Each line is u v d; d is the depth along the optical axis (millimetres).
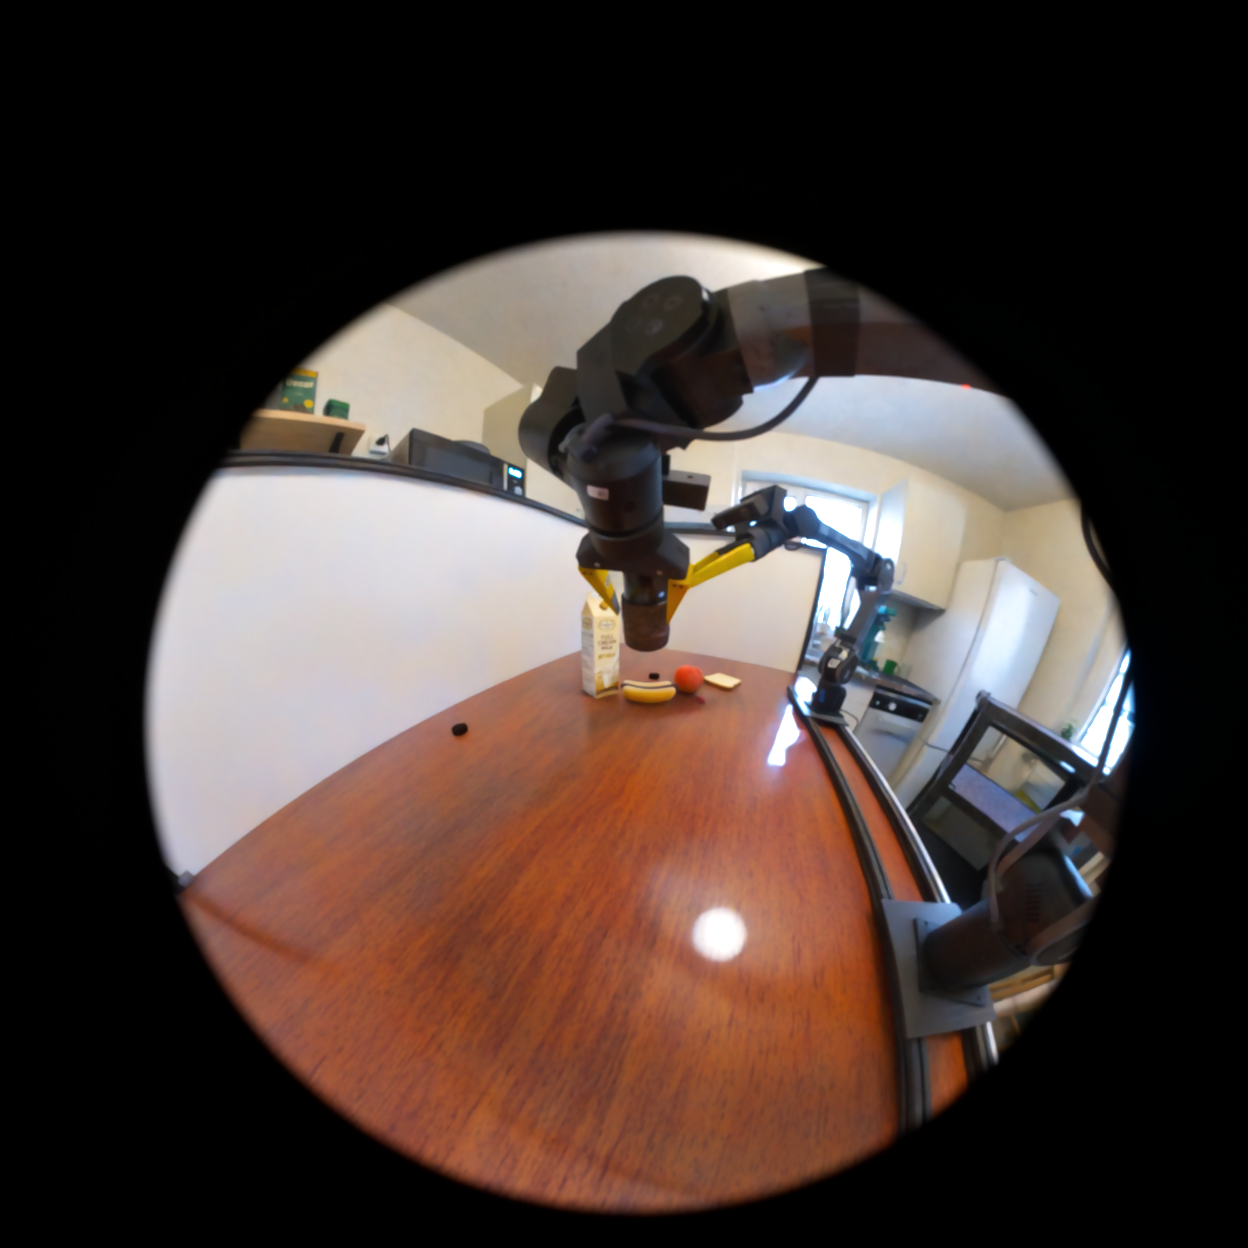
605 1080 71
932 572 746
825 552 699
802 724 549
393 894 157
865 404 399
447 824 251
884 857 219
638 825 288
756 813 307
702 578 321
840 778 339
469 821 262
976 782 557
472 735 432
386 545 275
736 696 678
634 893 211
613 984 136
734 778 371
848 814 285
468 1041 75
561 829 273
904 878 186
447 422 448
